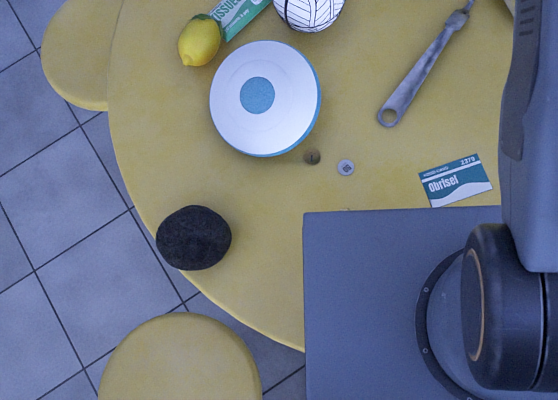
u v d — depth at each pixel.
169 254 0.798
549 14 0.352
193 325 1.125
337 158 0.865
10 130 1.791
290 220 0.848
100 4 1.344
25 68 1.845
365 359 0.608
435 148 0.854
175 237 0.784
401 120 0.871
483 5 0.907
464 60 0.886
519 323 0.386
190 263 0.780
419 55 0.896
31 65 1.845
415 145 0.858
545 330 0.387
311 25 0.849
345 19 0.925
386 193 0.843
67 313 1.619
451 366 0.535
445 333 0.515
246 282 0.831
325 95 0.894
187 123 0.906
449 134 0.857
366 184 0.850
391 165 0.854
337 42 0.916
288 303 0.816
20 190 1.734
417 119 0.868
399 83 0.887
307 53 0.917
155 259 1.634
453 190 0.833
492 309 0.392
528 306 0.386
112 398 1.105
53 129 1.777
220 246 0.816
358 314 0.621
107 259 1.649
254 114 0.826
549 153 0.357
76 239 1.674
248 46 0.847
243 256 0.841
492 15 0.900
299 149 0.875
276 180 0.866
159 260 1.632
